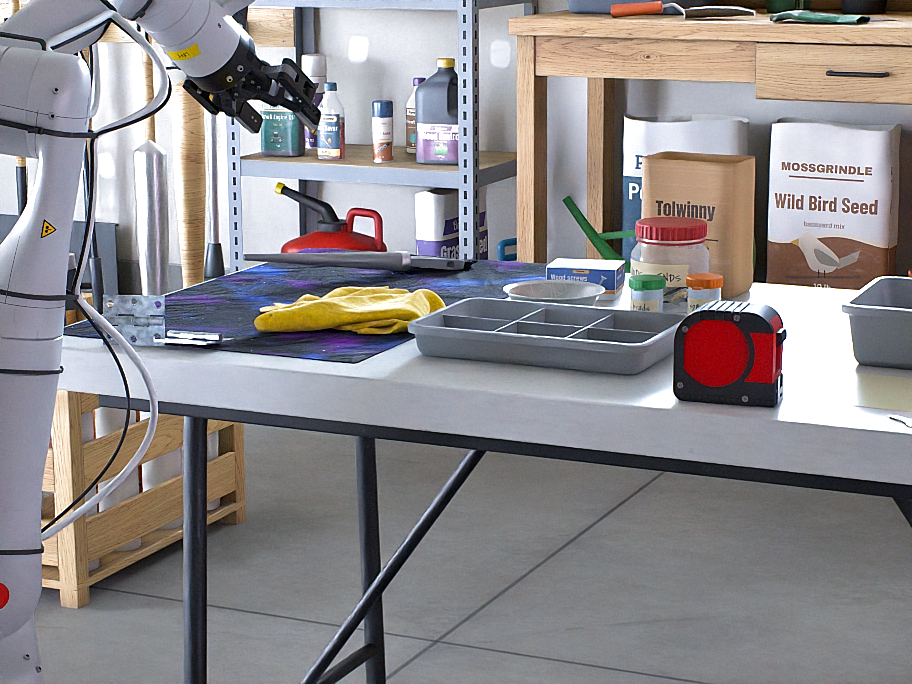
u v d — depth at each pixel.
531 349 1.996
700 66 4.591
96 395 3.544
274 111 5.298
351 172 5.150
